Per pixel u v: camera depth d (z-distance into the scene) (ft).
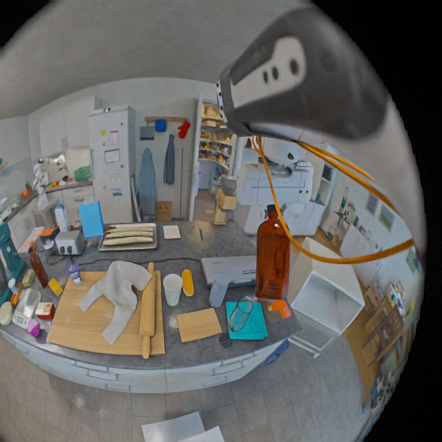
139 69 4.539
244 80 0.259
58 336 1.455
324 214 11.715
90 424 2.172
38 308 1.592
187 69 4.704
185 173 8.927
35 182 4.832
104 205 7.140
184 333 1.816
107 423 2.361
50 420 1.668
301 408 2.357
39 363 2.129
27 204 5.345
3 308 1.303
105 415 2.526
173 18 1.449
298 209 8.704
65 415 2.058
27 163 5.957
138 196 8.167
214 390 3.414
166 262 2.830
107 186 6.675
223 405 3.052
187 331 1.839
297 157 0.706
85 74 3.622
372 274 4.995
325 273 2.920
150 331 1.624
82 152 7.200
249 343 1.737
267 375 3.569
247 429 2.385
